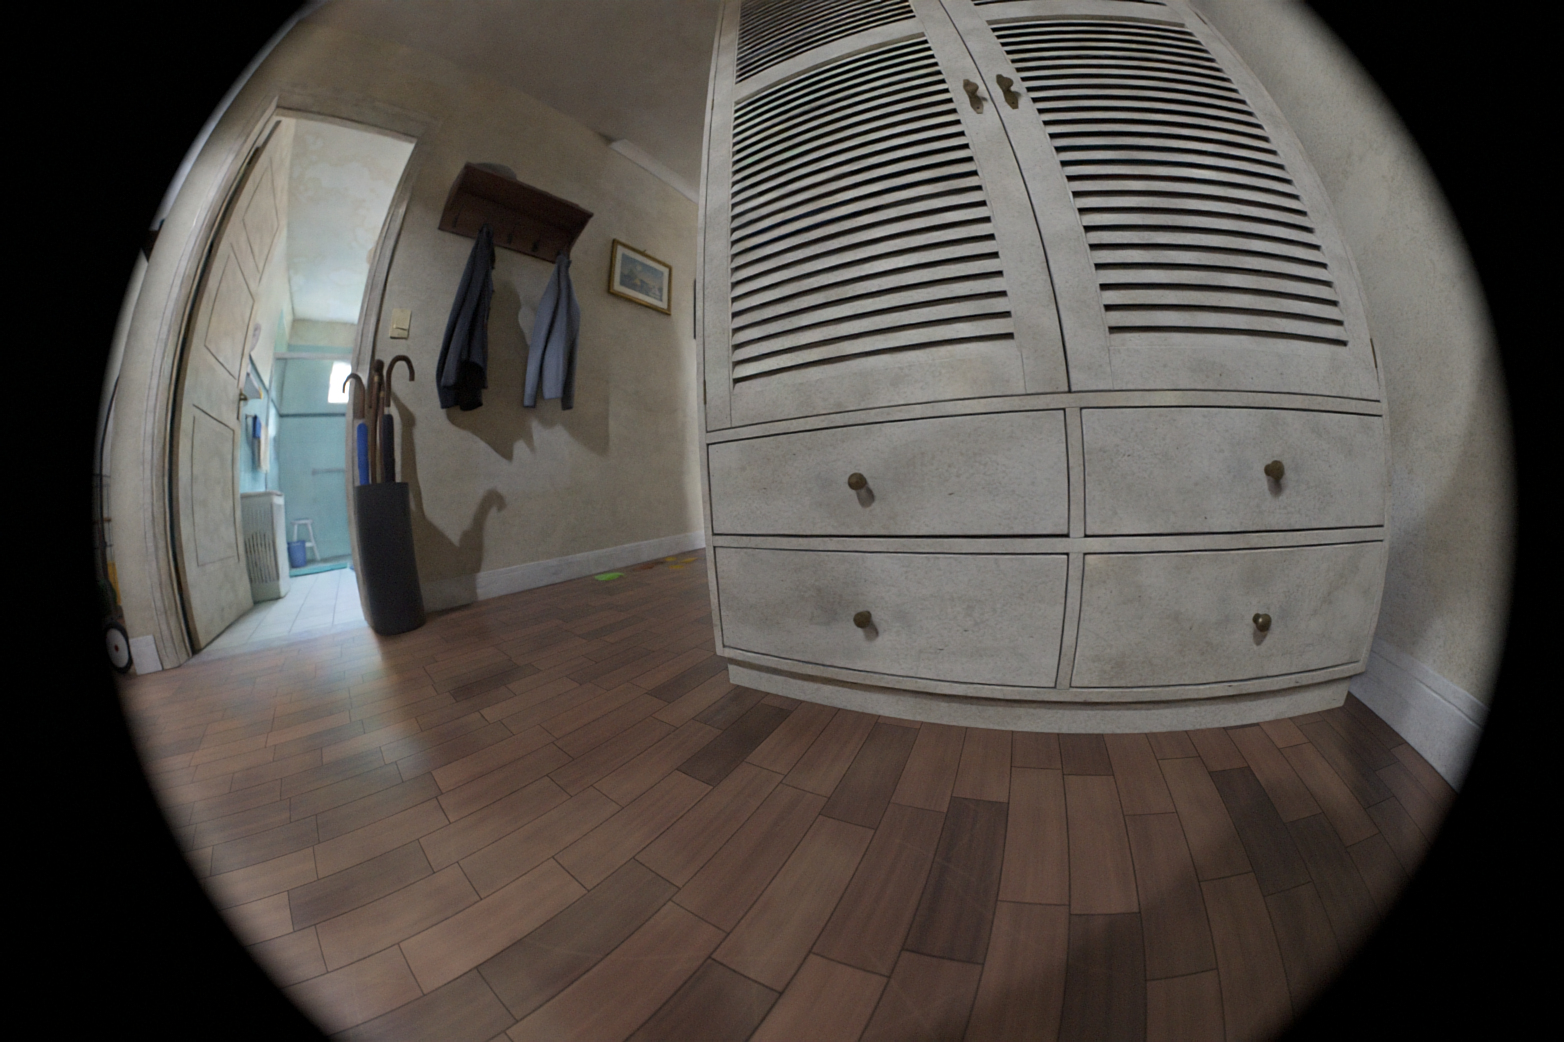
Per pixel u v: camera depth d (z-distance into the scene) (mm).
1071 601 423
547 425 1553
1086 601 414
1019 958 156
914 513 510
